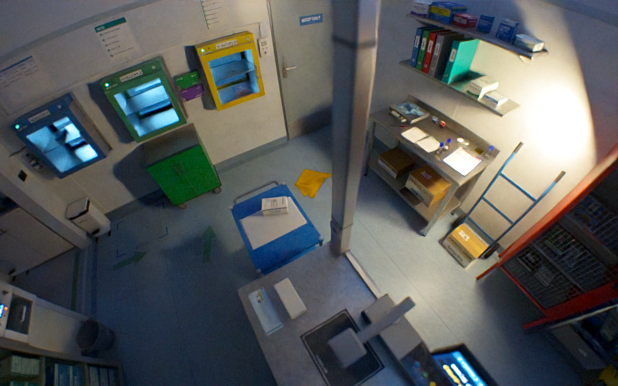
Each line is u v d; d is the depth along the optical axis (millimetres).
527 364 1397
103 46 1578
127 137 2183
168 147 2198
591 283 1101
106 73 1723
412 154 2687
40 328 1260
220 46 1980
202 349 1687
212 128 2665
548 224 1172
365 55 501
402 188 2412
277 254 1353
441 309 1794
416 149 1871
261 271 1287
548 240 1306
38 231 1903
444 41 1485
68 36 1385
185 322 1832
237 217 1541
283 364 930
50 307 1437
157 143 2263
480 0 1317
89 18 1395
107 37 1554
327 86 3109
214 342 1726
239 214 1557
